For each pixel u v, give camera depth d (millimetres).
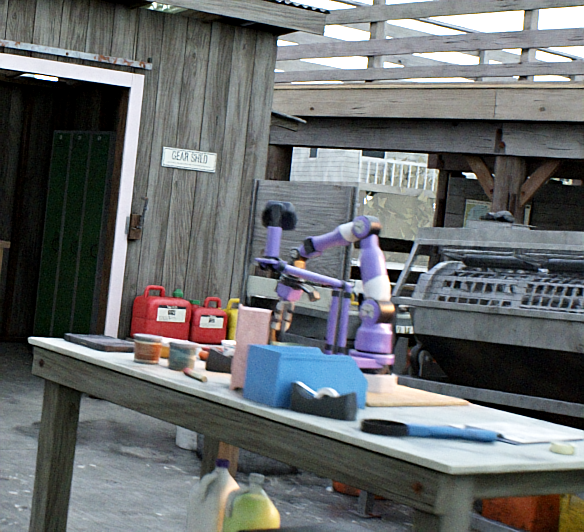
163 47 8917
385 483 2773
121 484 6306
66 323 10556
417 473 2692
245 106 9247
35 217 11847
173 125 8999
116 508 5799
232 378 3436
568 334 5198
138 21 8819
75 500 5879
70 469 4159
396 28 13540
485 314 5613
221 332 8999
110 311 8875
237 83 9203
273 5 8907
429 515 2702
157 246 9019
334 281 3438
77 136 10617
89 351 3983
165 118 8967
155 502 5988
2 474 6271
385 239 13657
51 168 10954
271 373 3218
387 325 3581
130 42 8805
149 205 8966
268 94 9324
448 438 2925
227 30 9131
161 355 3995
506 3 9715
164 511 5825
